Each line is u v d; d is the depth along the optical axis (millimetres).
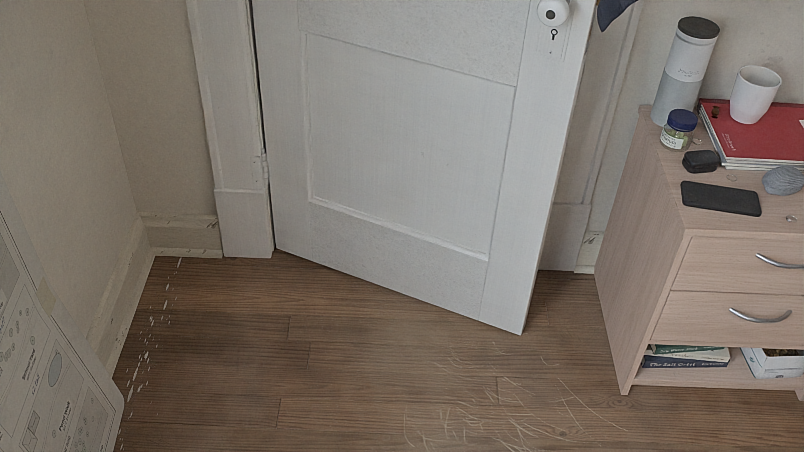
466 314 1953
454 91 1564
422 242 1858
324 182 1890
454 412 1761
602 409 1782
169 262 2078
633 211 1776
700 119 1710
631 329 1753
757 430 1752
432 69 1553
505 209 1684
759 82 1642
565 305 2013
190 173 1942
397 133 1696
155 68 1737
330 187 1892
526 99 1490
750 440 1732
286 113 1781
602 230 2042
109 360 1810
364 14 1525
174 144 1881
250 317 1945
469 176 1686
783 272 1525
